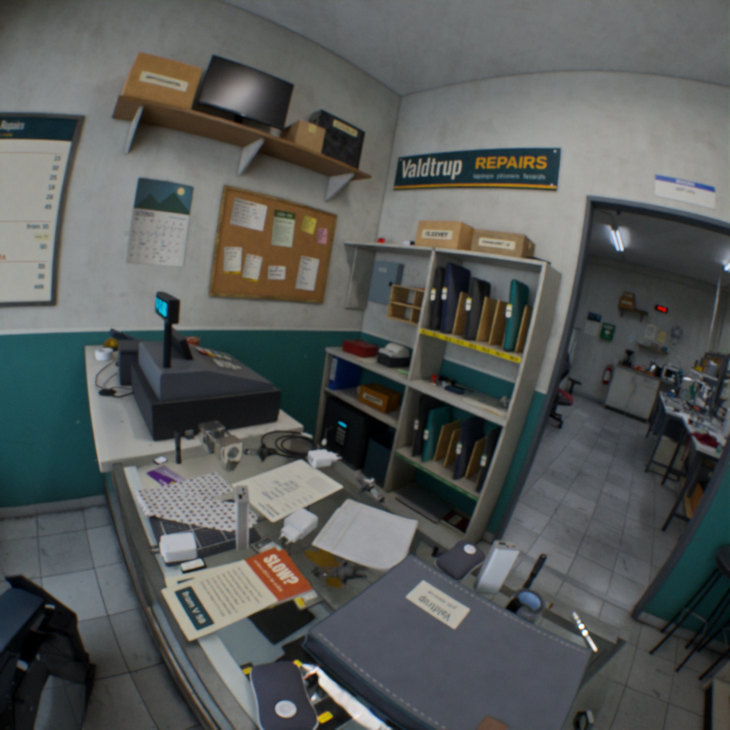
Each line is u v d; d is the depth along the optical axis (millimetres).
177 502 595
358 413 2369
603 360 6147
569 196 1528
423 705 276
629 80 1116
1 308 1022
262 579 468
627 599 1383
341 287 2438
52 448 1336
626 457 3538
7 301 1034
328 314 2428
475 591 504
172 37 1111
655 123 1093
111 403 917
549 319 1627
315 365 2477
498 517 1920
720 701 428
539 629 388
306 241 2110
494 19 1143
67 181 1081
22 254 1035
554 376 1668
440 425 2017
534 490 2642
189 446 809
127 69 1050
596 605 1383
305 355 2388
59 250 1170
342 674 335
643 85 1067
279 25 1446
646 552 1791
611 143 1304
